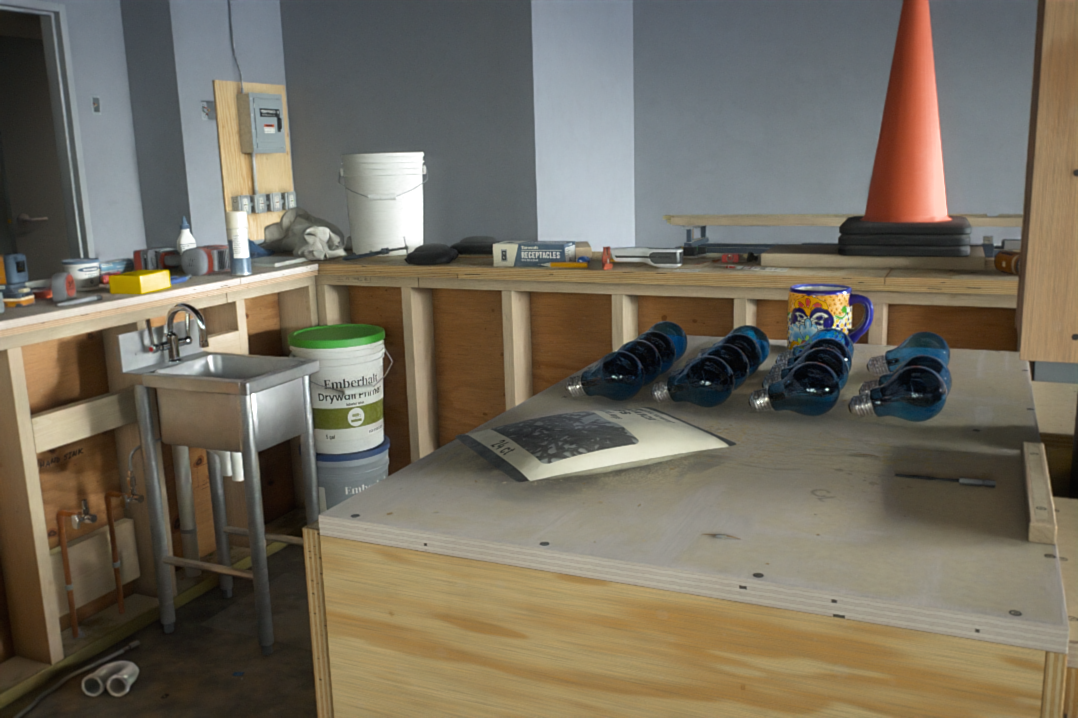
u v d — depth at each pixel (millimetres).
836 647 677
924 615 648
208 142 5511
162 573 2755
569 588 755
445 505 858
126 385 2812
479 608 794
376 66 5797
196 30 5379
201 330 2682
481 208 5699
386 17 5706
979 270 2747
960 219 2874
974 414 1097
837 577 692
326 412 3160
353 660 860
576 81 5966
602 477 919
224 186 5620
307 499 2791
